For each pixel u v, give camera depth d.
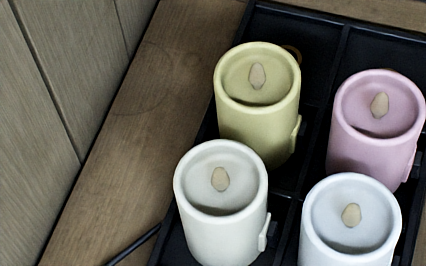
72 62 0.628
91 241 0.662
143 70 0.751
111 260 0.642
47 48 0.576
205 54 0.757
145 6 0.770
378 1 0.779
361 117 0.587
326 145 0.679
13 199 0.589
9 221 0.592
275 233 0.609
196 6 0.788
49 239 0.681
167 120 0.720
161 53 0.760
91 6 0.637
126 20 0.726
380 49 0.729
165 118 0.721
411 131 0.562
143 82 0.743
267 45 0.609
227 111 0.593
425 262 0.637
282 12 0.747
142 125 0.719
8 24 0.513
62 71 0.613
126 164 0.698
